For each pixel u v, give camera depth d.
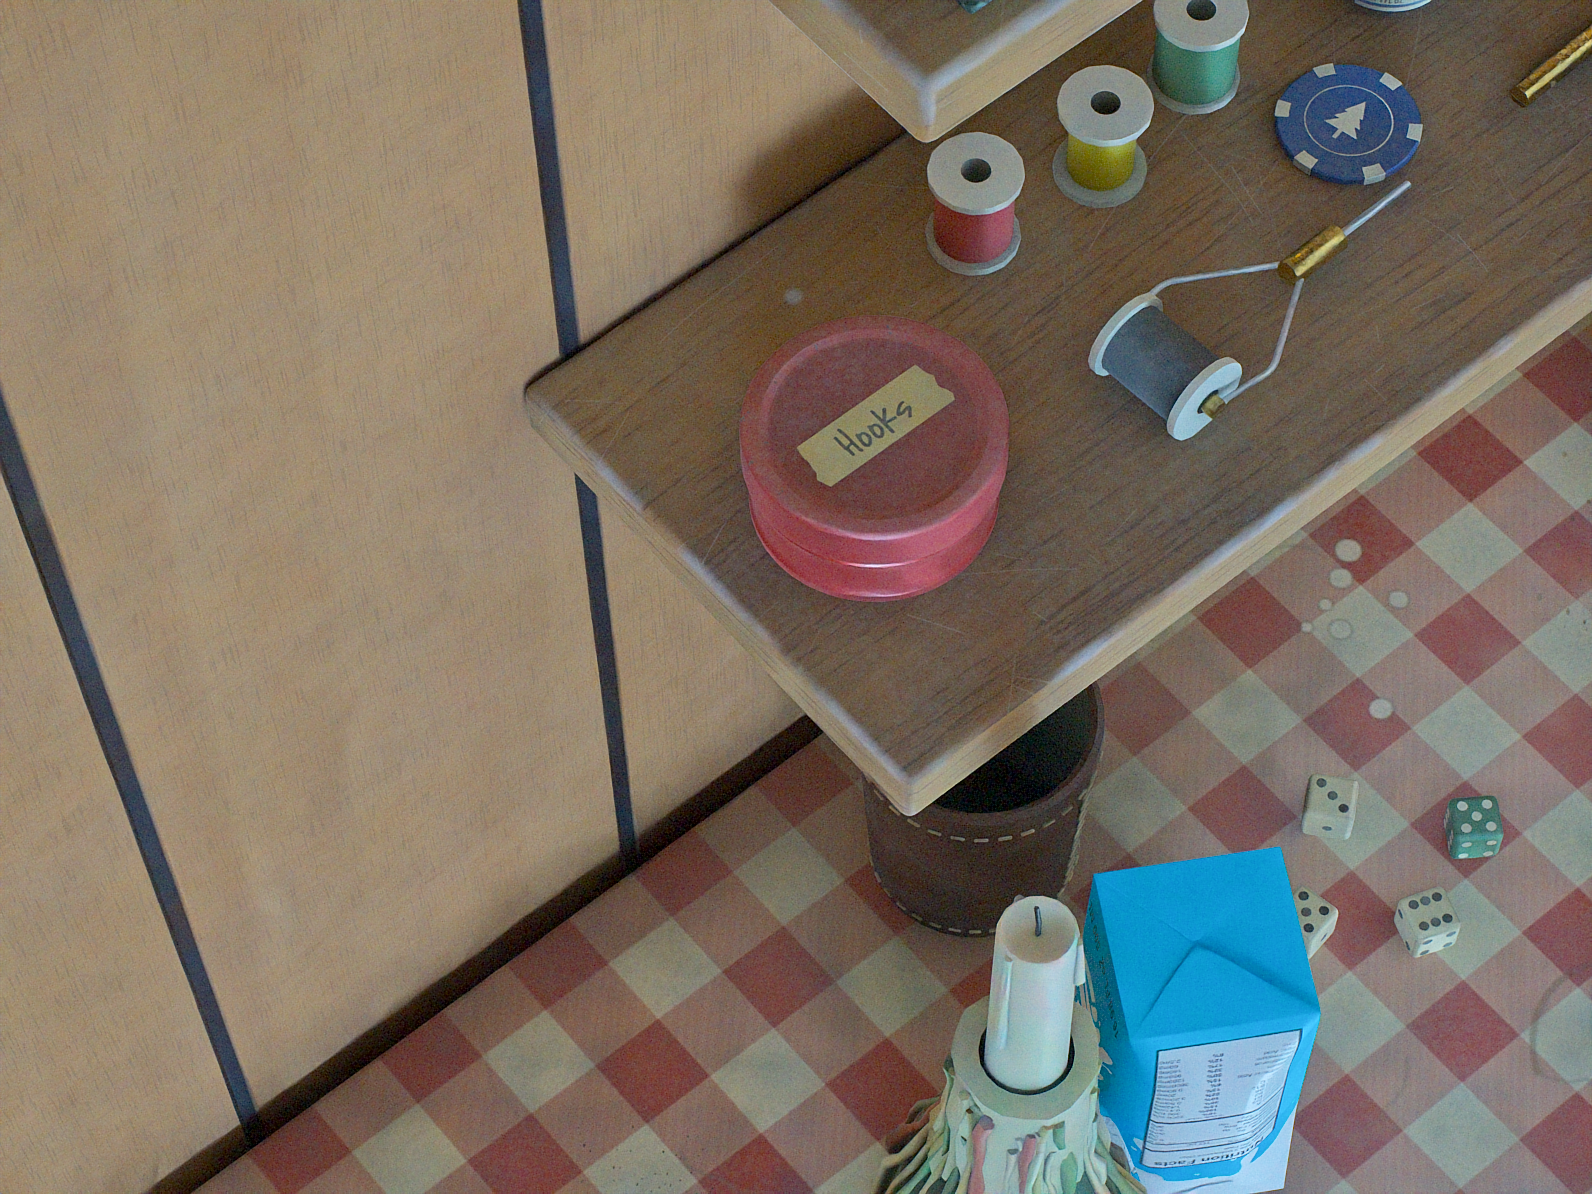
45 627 0.939
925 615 0.972
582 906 1.280
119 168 0.829
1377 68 1.055
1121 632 0.971
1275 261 1.024
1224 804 1.269
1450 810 1.250
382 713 1.088
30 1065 1.097
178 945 1.105
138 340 0.879
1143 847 1.262
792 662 0.967
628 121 0.953
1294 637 1.299
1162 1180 1.150
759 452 0.956
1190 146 1.043
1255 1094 1.099
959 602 0.974
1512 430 1.339
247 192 0.867
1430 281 1.020
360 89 0.868
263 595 0.998
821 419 0.962
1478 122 1.046
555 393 1.007
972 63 0.710
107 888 1.053
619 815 1.248
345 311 0.929
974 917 1.229
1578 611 1.303
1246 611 1.305
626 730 1.205
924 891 1.220
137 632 0.969
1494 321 1.014
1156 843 1.262
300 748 1.070
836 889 1.256
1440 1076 1.220
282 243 0.891
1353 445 0.995
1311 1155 1.208
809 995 1.237
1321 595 1.307
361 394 0.960
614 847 1.263
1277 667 1.294
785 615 0.973
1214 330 1.014
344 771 1.098
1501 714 1.284
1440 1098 1.216
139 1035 1.129
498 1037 1.232
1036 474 0.992
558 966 1.244
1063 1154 0.978
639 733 1.213
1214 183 1.037
